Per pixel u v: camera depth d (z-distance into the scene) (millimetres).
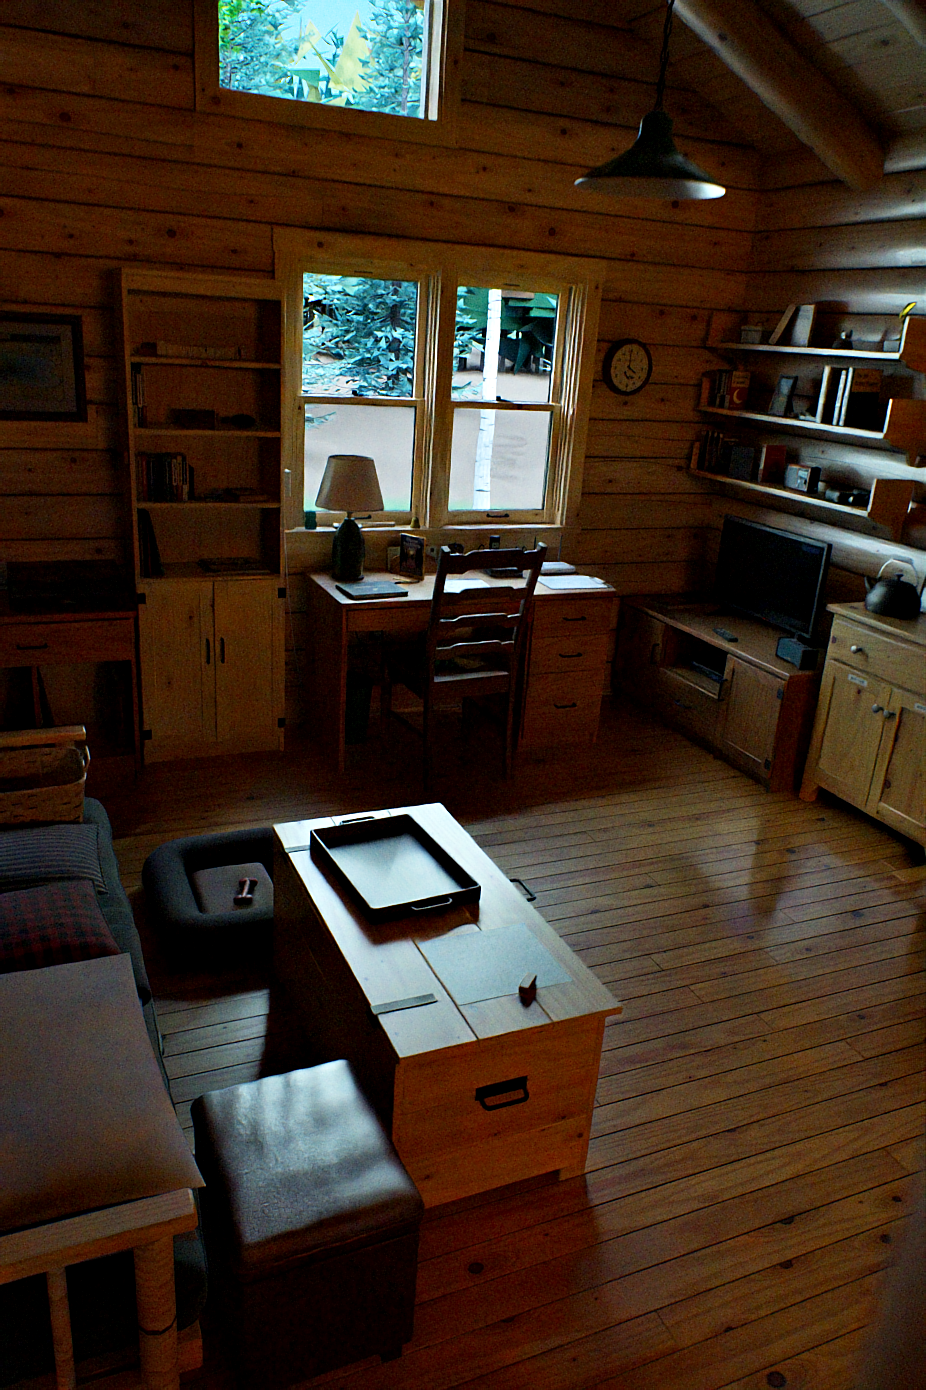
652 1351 1950
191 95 3818
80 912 2210
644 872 3709
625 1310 2029
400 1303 1833
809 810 4301
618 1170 2369
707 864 3796
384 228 4264
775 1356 1956
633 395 4985
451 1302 2021
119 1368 1564
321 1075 2027
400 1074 2023
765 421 4970
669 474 5223
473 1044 2049
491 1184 2237
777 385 4677
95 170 3779
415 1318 1983
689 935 3332
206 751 4422
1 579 4138
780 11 3797
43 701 4293
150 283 3698
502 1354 1925
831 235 4491
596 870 3701
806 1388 1899
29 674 4017
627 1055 2753
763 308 4933
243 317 4137
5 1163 1512
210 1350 1896
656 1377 1901
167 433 3898
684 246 4821
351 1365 1886
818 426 4344
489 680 4220
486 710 4516
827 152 4162
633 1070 2697
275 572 4300
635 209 4671
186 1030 2737
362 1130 1894
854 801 4096
